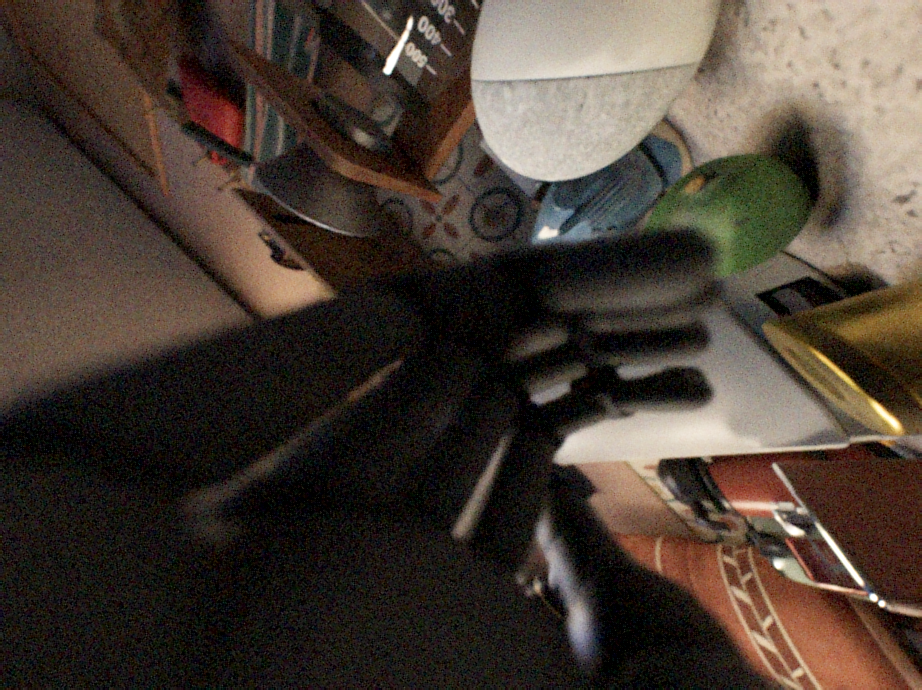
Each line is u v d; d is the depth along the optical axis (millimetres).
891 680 360
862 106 77
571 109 99
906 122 71
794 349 113
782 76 89
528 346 51
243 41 584
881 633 371
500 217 505
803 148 104
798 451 354
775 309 270
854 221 110
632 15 78
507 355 52
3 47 1119
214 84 624
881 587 132
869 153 85
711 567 535
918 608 124
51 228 1059
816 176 109
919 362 80
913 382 81
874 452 307
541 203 257
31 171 1124
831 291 158
